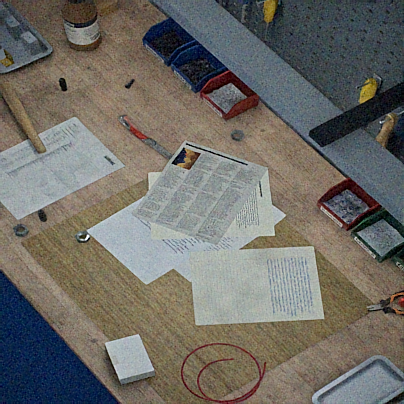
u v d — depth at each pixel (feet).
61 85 9.097
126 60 9.352
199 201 8.660
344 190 8.711
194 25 5.370
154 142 8.899
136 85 9.226
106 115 9.080
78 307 8.241
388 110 5.075
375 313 8.212
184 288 8.306
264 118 9.062
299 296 8.270
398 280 8.343
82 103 9.138
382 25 6.714
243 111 9.063
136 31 9.502
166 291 8.294
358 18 6.895
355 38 7.105
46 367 11.011
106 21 9.556
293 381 7.954
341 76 7.646
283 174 8.800
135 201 8.674
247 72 5.232
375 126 7.751
